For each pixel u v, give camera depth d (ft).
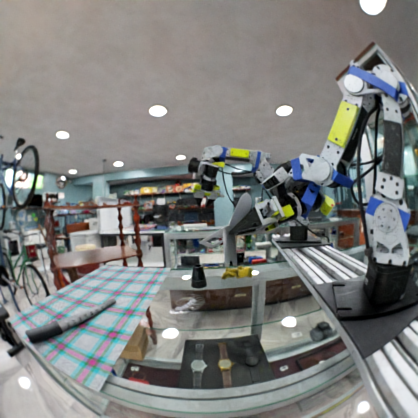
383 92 0.326
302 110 6.415
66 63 2.284
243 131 9.240
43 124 4.790
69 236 8.024
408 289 0.321
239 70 4.301
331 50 2.363
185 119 7.626
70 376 0.229
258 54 3.474
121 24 1.818
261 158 2.199
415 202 3.588
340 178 0.777
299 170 0.998
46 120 4.633
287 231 5.220
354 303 0.537
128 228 10.157
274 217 0.944
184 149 12.004
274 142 10.850
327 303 0.671
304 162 0.953
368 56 0.744
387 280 0.408
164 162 15.008
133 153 11.709
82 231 8.392
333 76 3.576
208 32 2.705
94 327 0.691
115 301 1.014
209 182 2.367
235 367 1.016
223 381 0.854
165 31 2.519
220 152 2.244
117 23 1.720
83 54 2.331
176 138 9.891
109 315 0.854
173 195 21.195
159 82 4.706
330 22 1.128
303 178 0.975
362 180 8.085
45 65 1.674
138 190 19.984
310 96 5.210
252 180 21.348
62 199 14.134
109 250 3.707
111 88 4.435
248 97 5.872
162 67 3.977
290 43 2.735
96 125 6.728
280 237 2.505
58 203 13.475
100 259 2.916
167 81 4.715
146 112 6.563
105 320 0.790
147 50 3.120
